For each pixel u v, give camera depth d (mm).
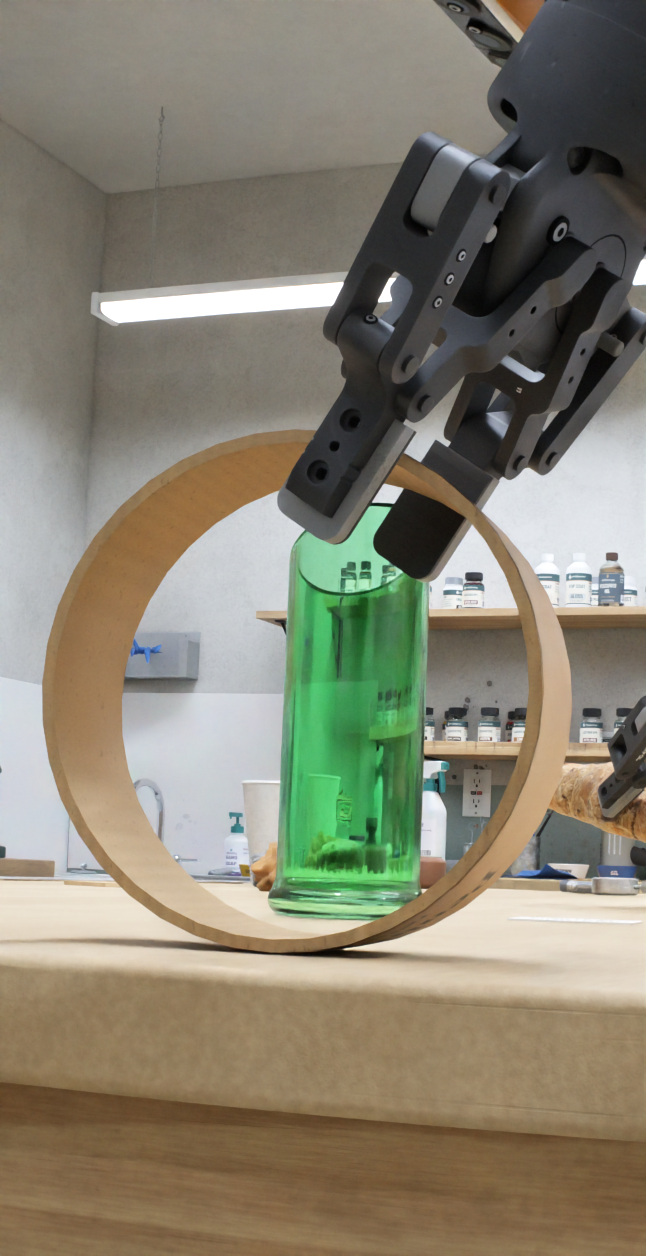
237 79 4362
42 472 4838
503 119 506
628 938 690
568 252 488
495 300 489
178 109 4556
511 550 497
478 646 4594
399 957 499
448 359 480
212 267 5019
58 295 4921
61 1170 480
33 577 4791
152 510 524
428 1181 443
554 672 497
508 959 508
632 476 4510
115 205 5162
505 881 3850
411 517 548
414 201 458
